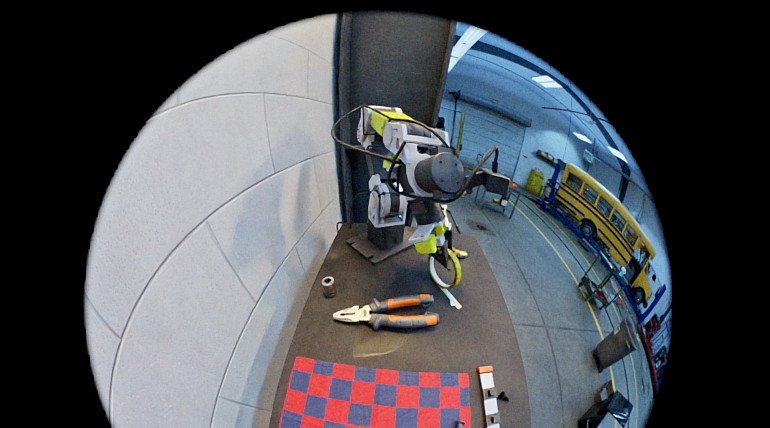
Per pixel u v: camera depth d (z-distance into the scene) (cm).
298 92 19.0
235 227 22.3
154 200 5.8
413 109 39.9
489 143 601.6
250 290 29.4
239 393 25.6
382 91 34.3
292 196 36.9
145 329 7.7
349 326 32.4
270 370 37.4
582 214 327.1
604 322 142.4
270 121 18.3
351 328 32.1
